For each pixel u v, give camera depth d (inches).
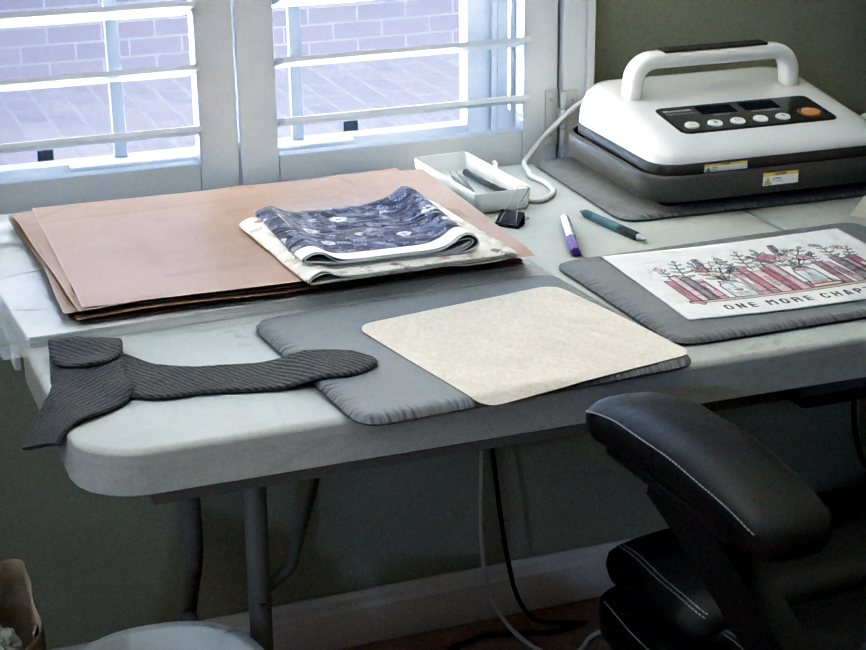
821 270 78.27
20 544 96.95
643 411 60.47
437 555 106.81
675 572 69.20
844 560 69.68
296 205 85.56
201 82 90.26
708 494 55.67
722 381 69.54
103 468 61.98
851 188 90.67
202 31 89.44
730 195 87.56
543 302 74.16
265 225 80.86
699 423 58.91
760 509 54.57
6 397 93.99
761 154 87.88
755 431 112.35
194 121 91.78
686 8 101.00
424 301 74.62
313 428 63.79
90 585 99.24
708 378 69.25
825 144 88.90
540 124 97.84
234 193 87.62
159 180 91.24
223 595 102.45
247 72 90.95
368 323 72.01
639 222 86.35
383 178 89.96
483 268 78.20
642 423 59.57
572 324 71.61
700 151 86.89
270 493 101.42
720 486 55.58
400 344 69.79
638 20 100.16
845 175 89.19
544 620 107.54
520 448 106.48
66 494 96.97
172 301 73.54
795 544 54.02
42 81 86.25
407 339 70.29
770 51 93.56
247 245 79.66
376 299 76.16
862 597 67.10
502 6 100.69
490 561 108.32
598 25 99.37
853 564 69.54
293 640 104.46
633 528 111.37
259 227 80.69
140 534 99.33
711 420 59.18
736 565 57.25
